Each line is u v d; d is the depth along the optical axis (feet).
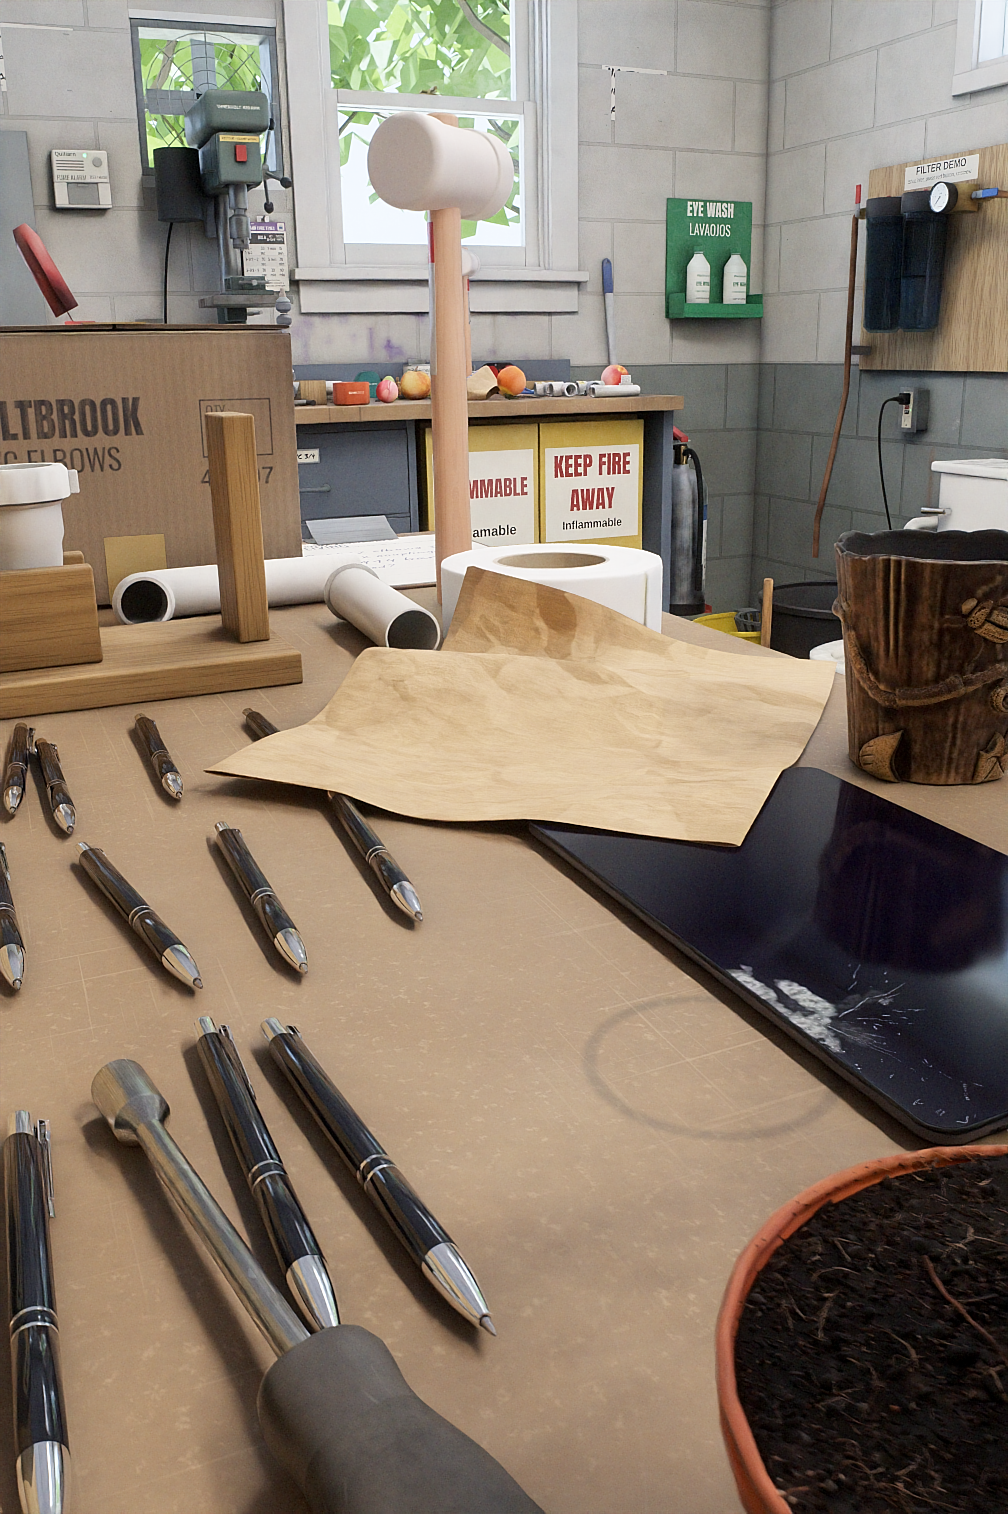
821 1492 0.417
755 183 11.812
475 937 1.368
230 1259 0.813
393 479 9.144
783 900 1.387
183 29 9.435
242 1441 0.724
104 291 9.755
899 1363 0.469
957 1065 1.057
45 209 9.412
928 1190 0.565
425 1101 1.066
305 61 9.812
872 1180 0.573
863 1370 0.465
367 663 2.197
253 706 2.296
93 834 1.684
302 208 10.140
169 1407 0.748
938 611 1.703
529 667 2.181
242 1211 0.928
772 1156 0.982
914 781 1.826
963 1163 0.579
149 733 2.033
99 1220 0.918
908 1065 1.060
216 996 1.248
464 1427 0.733
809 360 11.655
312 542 4.246
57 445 3.059
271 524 3.335
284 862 1.580
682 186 11.515
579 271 11.183
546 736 2.045
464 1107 1.056
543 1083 1.090
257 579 2.487
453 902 1.457
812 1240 0.537
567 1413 0.742
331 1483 0.612
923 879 1.434
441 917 1.418
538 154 10.951
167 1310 0.829
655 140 11.274
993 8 9.111
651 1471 0.700
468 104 10.605
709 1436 0.723
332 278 10.308
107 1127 1.033
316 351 10.581
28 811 1.775
